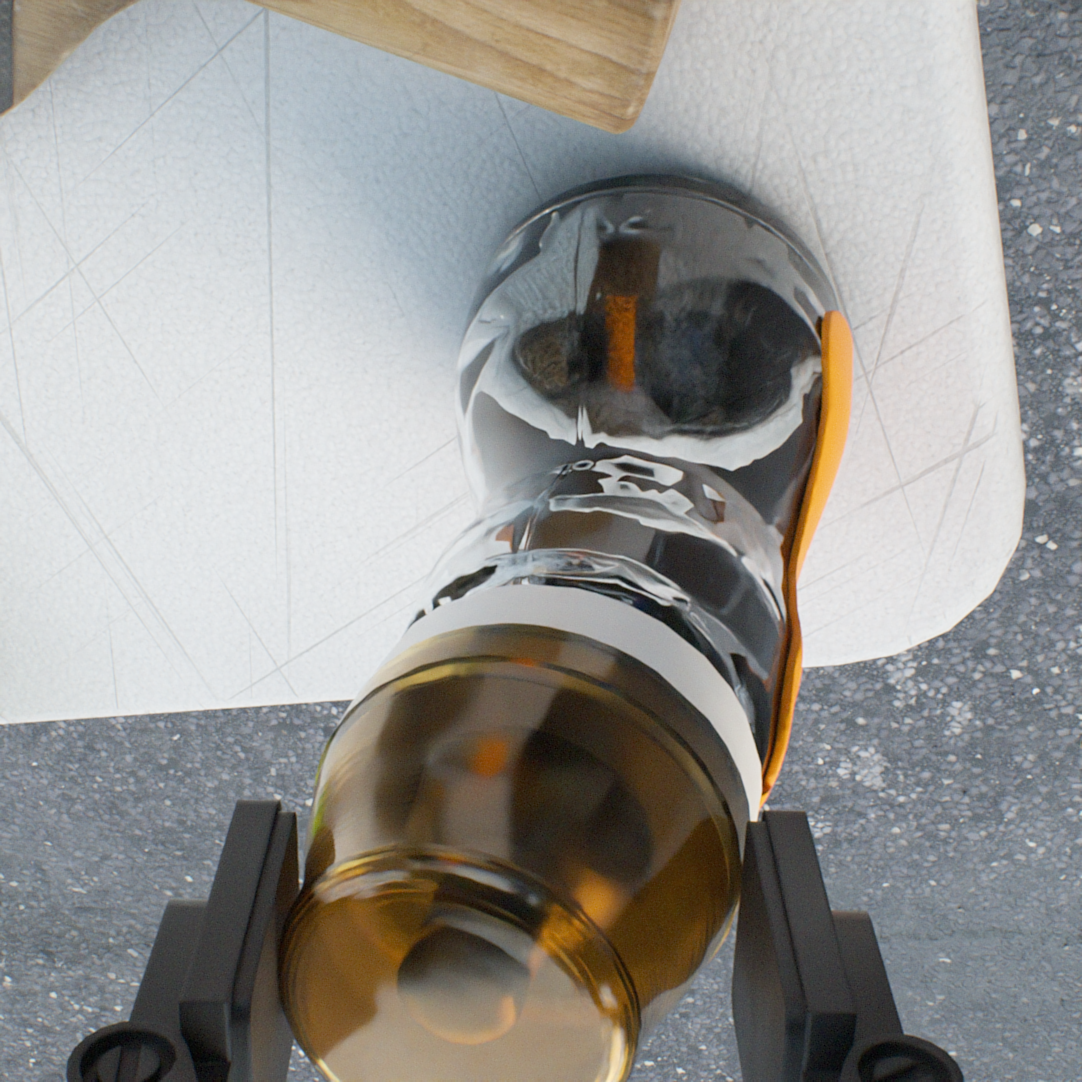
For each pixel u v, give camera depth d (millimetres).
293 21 303
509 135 311
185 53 310
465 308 337
